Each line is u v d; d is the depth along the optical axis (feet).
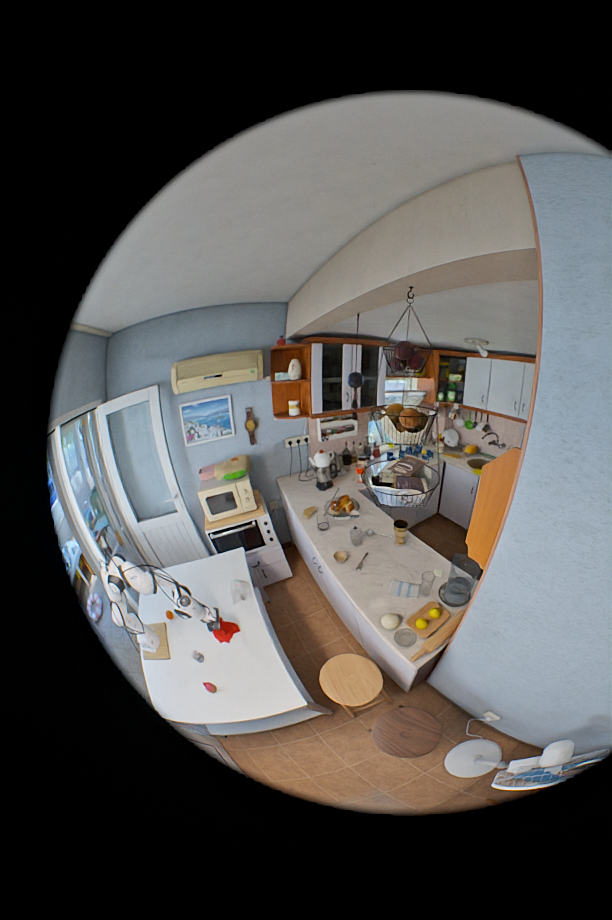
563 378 1.011
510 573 1.497
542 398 1.135
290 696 1.555
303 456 7.000
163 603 1.853
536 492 1.271
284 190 0.852
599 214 0.387
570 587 1.112
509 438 8.691
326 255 2.677
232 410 4.982
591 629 0.938
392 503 2.627
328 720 2.105
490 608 1.697
